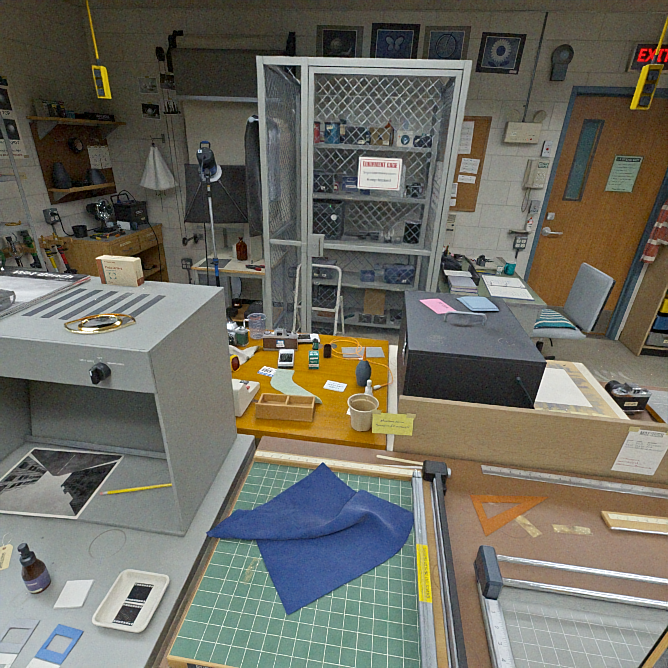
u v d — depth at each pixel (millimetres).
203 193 2965
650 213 3501
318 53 3255
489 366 1077
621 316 3848
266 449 1114
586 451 1043
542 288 3916
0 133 2757
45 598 739
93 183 3470
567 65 3037
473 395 1123
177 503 823
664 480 1050
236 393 1193
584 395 1435
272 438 1155
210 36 3194
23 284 887
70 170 3367
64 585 761
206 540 867
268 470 990
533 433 1041
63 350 680
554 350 3708
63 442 1066
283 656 636
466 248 3773
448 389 1125
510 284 2992
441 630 679
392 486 959
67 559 807
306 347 1667
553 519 940
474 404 1038
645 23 2911
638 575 750
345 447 1133
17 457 1035
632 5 2753
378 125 3424
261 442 1138
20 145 2913
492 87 3201
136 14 3306
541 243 3736
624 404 1476
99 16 3347
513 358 1063
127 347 668
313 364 1502
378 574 763
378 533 833
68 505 909
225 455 1072
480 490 1010
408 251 2620
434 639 636
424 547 780
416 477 944
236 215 3135
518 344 1139
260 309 3623
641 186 3428
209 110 3405
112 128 3641
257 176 2751
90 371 656
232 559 779
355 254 3939
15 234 2945
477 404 1038
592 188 3484
